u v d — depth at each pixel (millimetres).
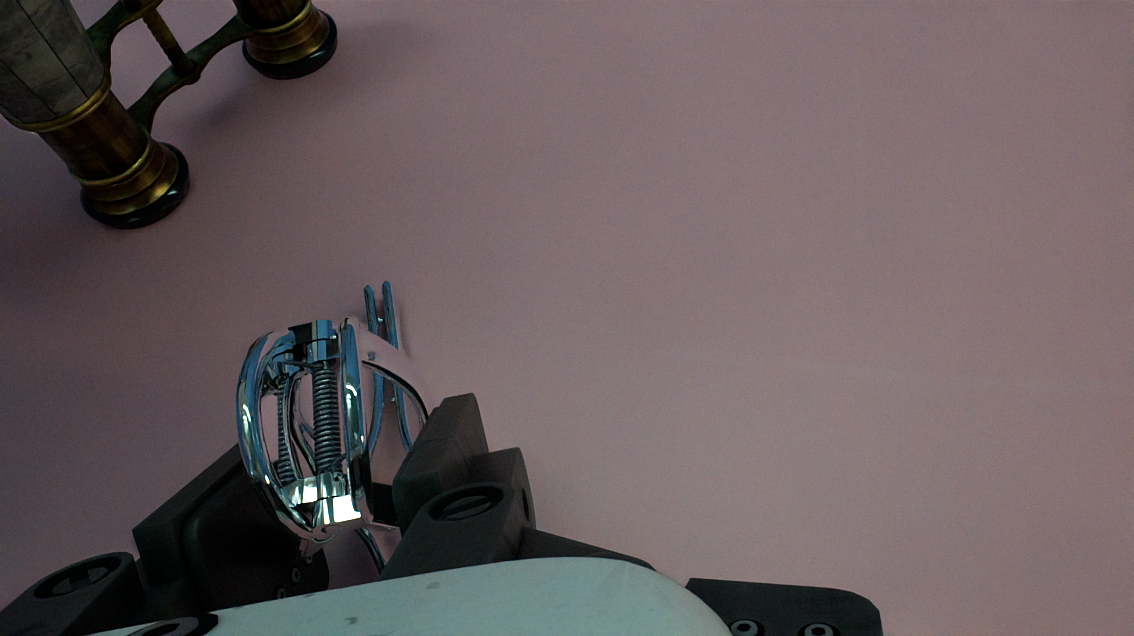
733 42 226
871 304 180
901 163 199
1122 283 177
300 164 215
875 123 207
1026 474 157
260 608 65
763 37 226
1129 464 157
